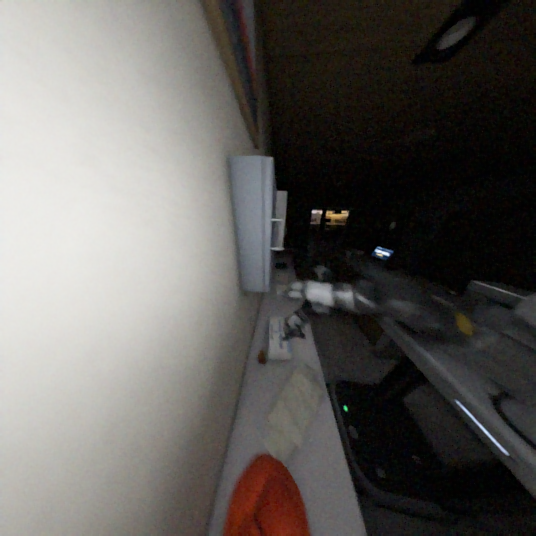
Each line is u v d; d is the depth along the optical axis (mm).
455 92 736
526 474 255
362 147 1314
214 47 191
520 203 1795
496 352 165
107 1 78
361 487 600
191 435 185
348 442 690
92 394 80
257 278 377
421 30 500
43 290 61
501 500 406
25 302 57
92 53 73
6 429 55
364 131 1076
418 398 1034
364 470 613
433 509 535
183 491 174
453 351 177
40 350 62
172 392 145
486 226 2011
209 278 212
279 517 199
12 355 55
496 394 329
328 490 293
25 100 55
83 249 73
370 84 703
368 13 461
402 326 558
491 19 467
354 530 256
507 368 172
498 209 1909
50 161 61
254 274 371
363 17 471
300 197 4402
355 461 636
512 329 354
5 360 54
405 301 165
